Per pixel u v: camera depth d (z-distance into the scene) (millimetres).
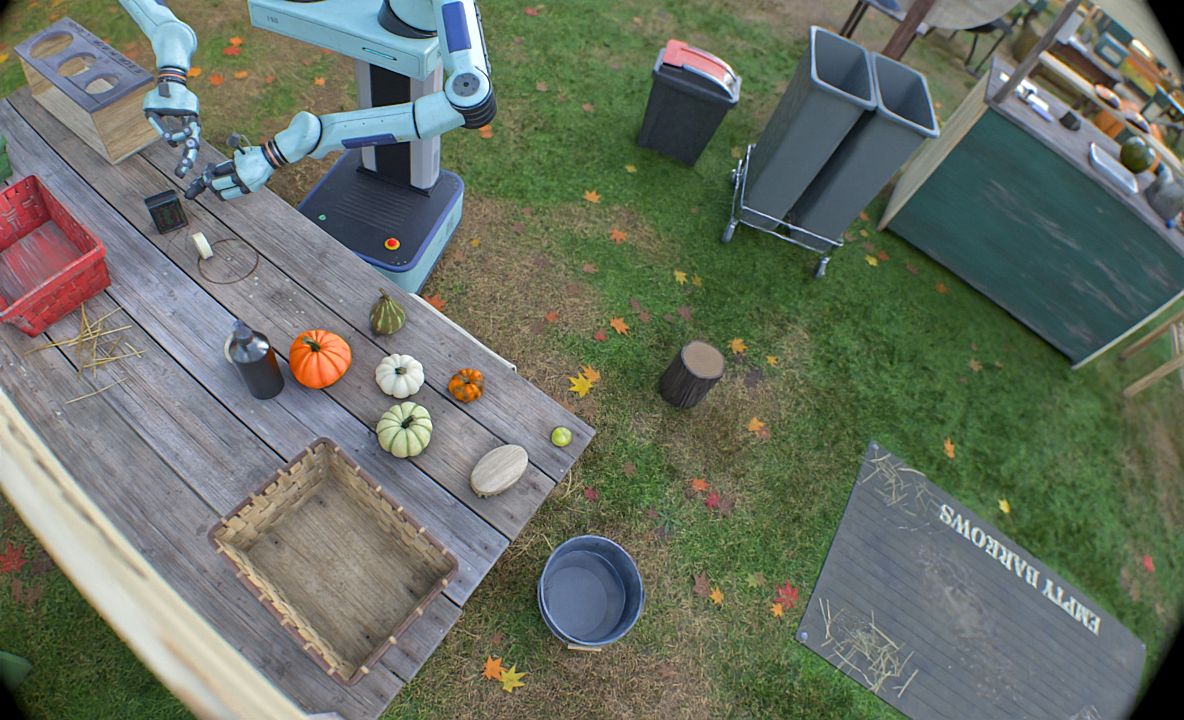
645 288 2500
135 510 890
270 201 1288
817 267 2747
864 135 2206
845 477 2210
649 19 3807
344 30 1359
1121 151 2444
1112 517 2424
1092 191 2335
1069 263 2592
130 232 1162
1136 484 2564
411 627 904
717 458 2125
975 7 2380
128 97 1180
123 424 957
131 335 1045
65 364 983
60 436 916
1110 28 5479
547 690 1600
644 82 3358
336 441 1036
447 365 1168
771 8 4392
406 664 873
